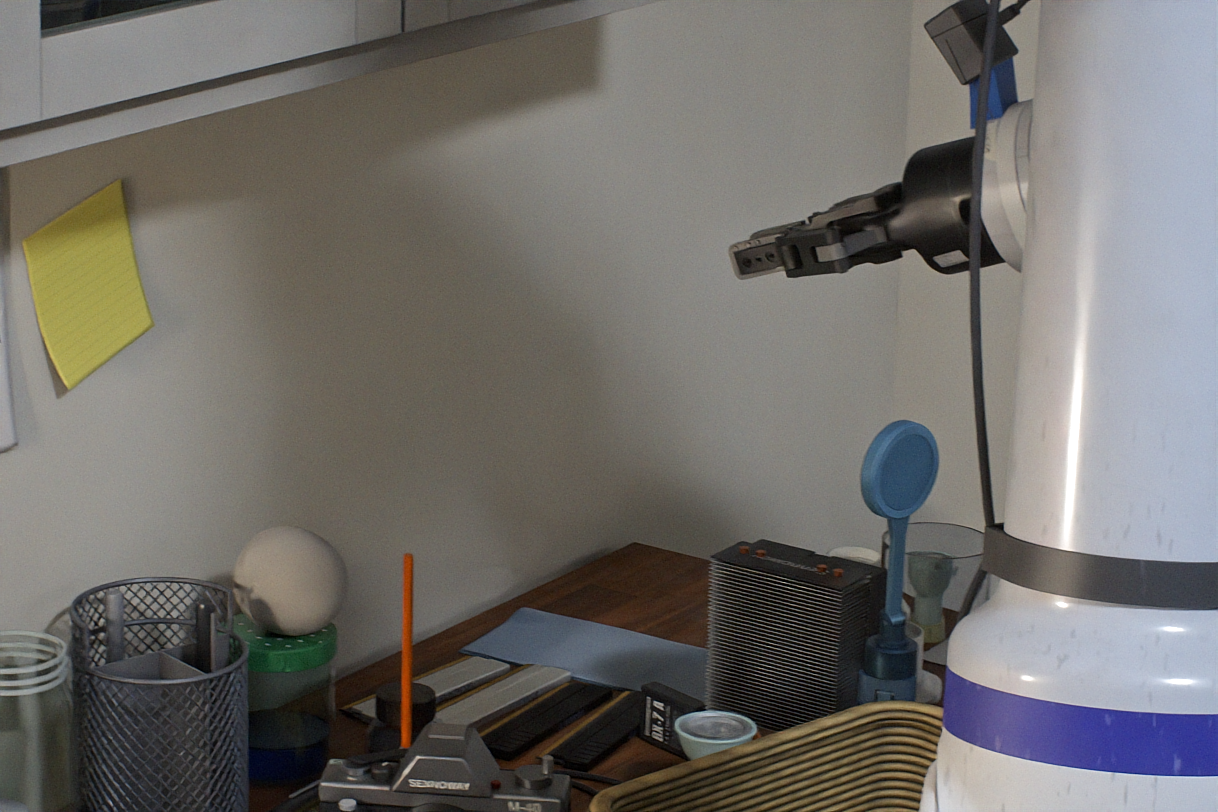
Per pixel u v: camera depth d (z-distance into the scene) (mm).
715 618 2249
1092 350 1461
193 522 2279
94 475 2189
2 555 2130
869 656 2101
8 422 2106
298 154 2300
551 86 2529
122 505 2217
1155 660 1453
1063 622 1474
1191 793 1454
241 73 1953
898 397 3047
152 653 2150
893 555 2086
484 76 2458
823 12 2831
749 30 2741
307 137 2305
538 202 2543
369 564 2451
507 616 2541
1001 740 1476
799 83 2820
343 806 2038
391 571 2475
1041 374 1482
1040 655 1466
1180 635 1462
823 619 2201
